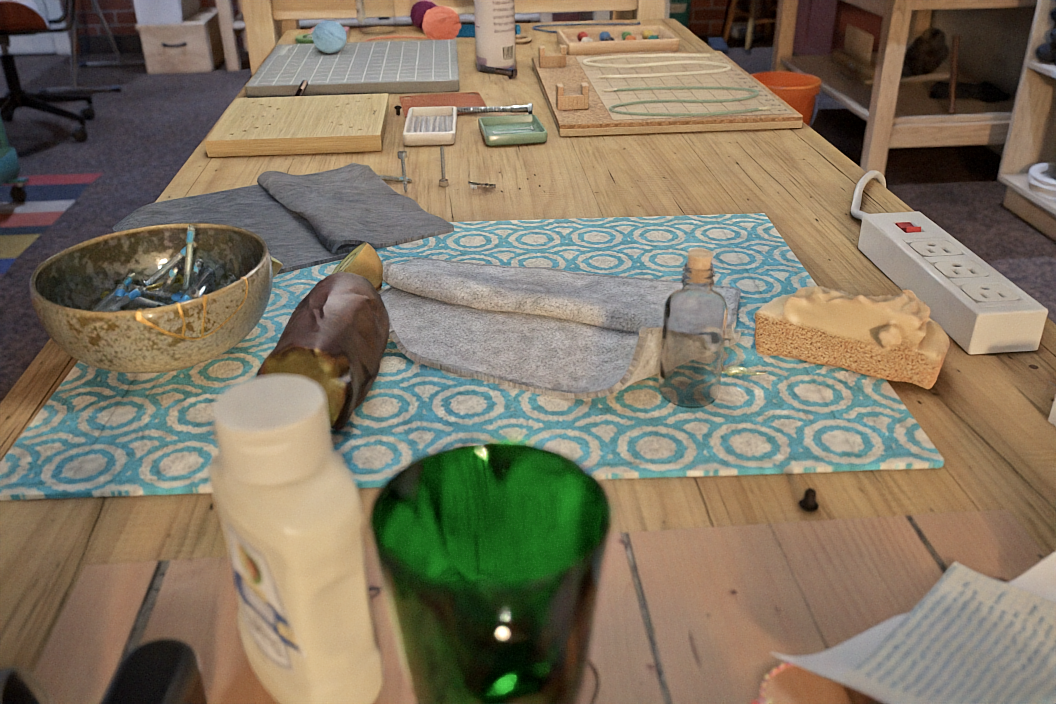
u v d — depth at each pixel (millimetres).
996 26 3509
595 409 623
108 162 3609
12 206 3193
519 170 1073
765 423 605
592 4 1949
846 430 596
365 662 398
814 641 447
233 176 1070
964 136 3148
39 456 585
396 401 635
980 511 529
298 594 365
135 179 3425
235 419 351
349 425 610
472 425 608
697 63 1470
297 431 350
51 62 5229
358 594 387
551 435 597
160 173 3482
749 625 456
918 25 3969
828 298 644
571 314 717
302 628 374
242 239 727
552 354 680
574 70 1442
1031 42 2799
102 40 5383
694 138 1173
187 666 392
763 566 492
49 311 615
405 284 759
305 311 629
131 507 545
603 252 853
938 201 3101
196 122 4092
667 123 1188
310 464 359
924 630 438
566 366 664
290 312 756
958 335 696
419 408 627
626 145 1152
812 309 654
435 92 1399
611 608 467
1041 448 583
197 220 934
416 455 580
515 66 1545
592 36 1712
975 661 410
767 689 422
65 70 5045
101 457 583
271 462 350
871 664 400
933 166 3417
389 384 655
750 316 737
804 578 484
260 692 425
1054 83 2860
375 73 1431
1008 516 525
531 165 1089
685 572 489
